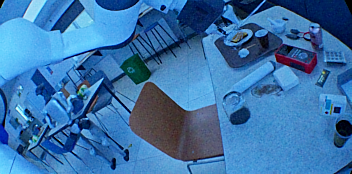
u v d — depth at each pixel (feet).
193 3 1.062
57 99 4.513
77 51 1.052
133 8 0.892
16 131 22.547
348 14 1.665
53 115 4.587
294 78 1.641
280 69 1.866
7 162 0.636
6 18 4.583
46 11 9.147
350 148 0.771
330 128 1.059
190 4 1.080
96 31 1.091
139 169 5.550
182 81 8.318
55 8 10.295
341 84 1.193
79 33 1.059
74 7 10.612
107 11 0.834
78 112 5.987
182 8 1.145
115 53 13.261
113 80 14.876
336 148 0.895
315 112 1.287
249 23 3.326
